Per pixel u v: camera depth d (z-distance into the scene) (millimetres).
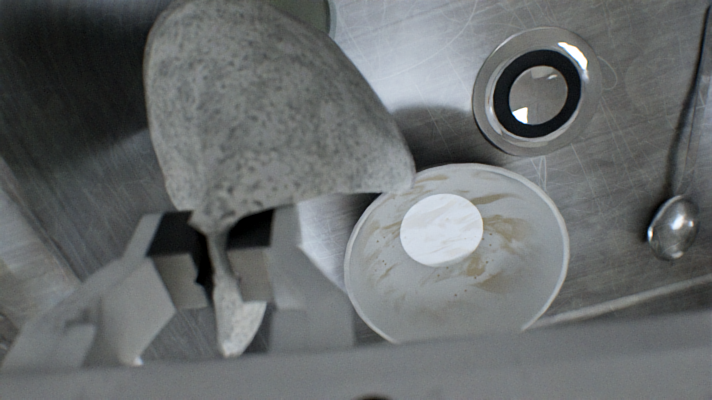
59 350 69
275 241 90
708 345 56
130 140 207
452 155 315
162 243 91
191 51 113
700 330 59
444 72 291
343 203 331
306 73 118
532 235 308
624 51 283
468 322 329
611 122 303
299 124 104
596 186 323
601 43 282
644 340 58
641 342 58
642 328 60
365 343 388
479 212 326
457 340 60
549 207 266
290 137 101
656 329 59
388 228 326
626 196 326
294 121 104
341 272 357
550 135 307
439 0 273
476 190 312
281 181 95
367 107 142
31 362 68
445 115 303
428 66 289
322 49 145
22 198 146
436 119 304
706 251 345
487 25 278
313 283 79
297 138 102
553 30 277
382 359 58
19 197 145
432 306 341
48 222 152
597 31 279
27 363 68
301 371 57
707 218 333
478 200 319
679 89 293
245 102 101
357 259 305
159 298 93
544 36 279
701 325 59
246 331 128
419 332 323
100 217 176
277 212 98
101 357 73
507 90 295
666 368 54
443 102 299
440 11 275
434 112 302
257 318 135
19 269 155
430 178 304
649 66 287
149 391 55
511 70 289
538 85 290
